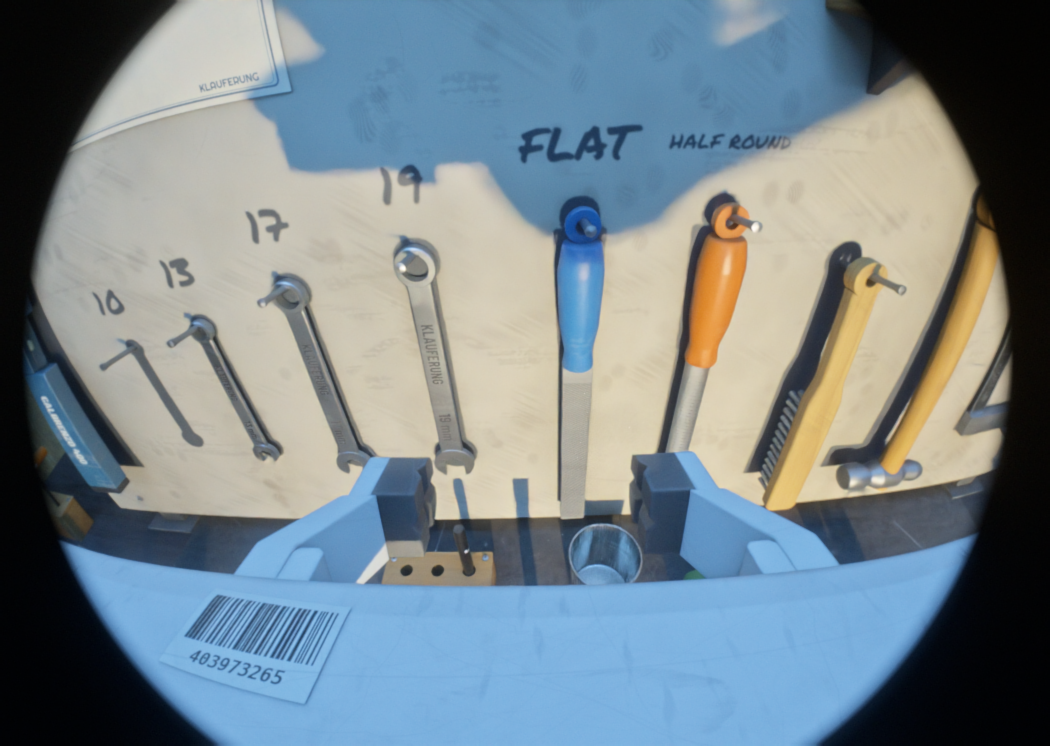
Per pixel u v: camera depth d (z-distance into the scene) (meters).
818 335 0.352
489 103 0.254
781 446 0.395
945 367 0.330
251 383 0.387
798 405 0.365
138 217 0.290
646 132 0.263
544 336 0.355
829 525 0.517
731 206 0.269
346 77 0.243
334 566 0.081
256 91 0.244
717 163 0.273
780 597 0.050
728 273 0.283
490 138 0.266
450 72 0.243
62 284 0.321
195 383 0.388
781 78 0.240
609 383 0.384
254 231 0.300
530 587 0.056
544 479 0.465
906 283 0.320
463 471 0.458
